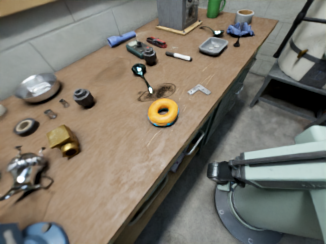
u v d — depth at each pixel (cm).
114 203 29.8
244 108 151.8
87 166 35.1
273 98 157.2
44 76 55.3
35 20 50.1
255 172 40.4
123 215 28.4
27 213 29.9
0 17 43.9
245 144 127.2
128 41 75.0
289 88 164.5
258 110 148.8
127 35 73.5
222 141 130.6
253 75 183.1
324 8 83.4
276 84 170.1
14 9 44.1
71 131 42.0
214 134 135.6
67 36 59.7
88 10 61.1
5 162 37.4
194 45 67.3
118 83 54.1
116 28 74.7
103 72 59.3
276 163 36.8
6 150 39.7
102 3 64.0
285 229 54.7
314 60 94.9
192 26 77.6
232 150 124.7
